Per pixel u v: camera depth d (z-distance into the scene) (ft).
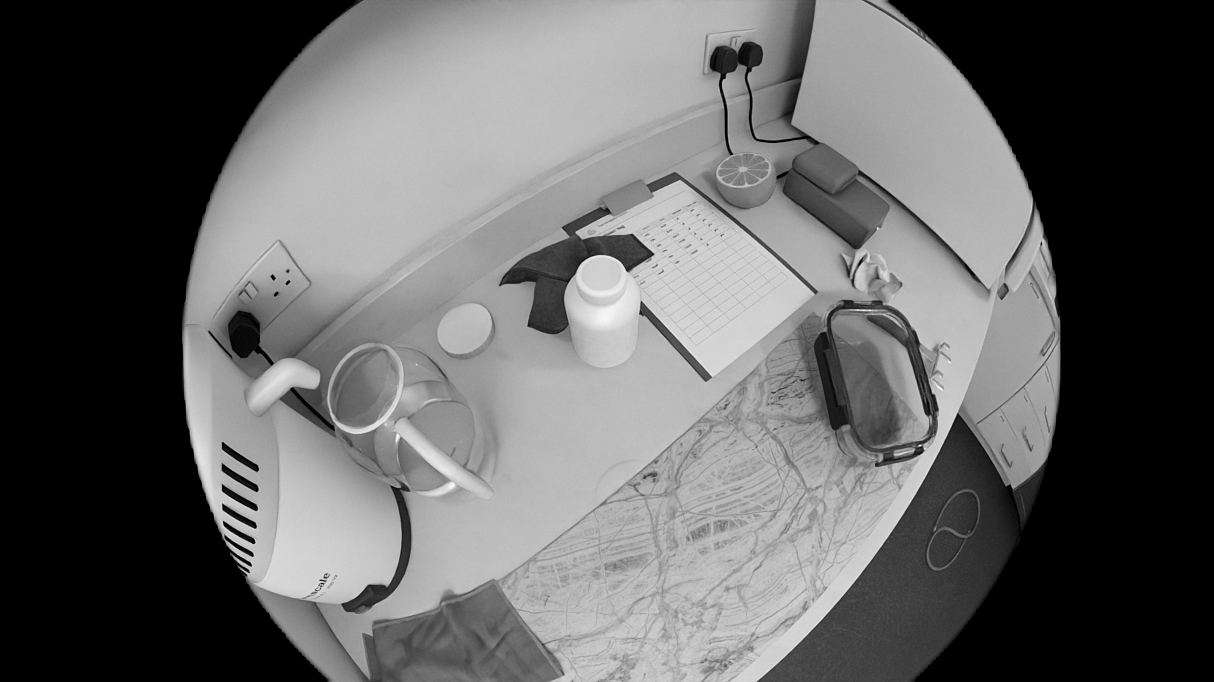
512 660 1.121
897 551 3.780
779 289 1.874
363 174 1.210
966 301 1.880
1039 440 2.748
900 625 3.261
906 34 1.145
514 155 1.661
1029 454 3.039
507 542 1.384
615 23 1.403
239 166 0.692
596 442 1.565
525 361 1.726
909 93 1.535
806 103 2.240
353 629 1.137
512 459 1.533
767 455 1.518
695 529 1.398
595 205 2.128
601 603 1.275
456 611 1.197
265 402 0.694
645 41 1.581
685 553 1.358
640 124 2.021
